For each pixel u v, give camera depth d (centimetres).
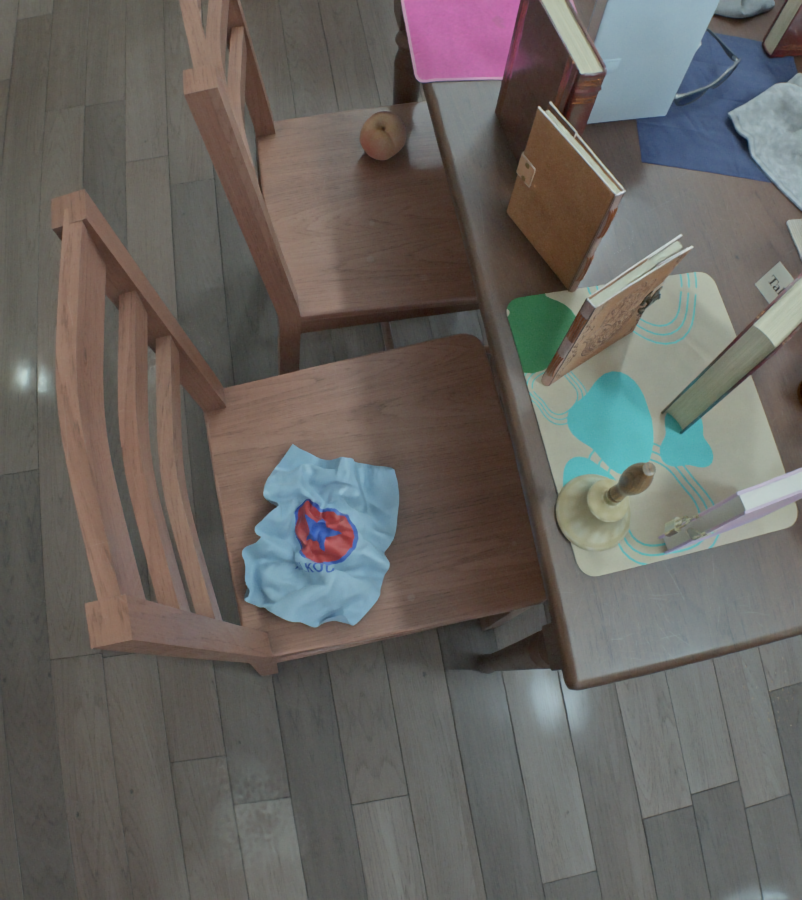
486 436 111.8
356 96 188.0
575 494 76.4
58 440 155.8
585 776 139.4
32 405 158.0
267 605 100.3
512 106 88.1
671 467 80.0
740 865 134.3
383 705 142.4
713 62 100.0
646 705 144.1
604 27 78.3
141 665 142.4
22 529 149.5
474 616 103.7
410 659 145.3
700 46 101.0
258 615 102.3
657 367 83.7
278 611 98.1
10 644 142.1
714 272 88.4
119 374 73.8
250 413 111.3
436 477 109.5
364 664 144.7
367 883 131.6
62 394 58.9
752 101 93.9
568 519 76.4
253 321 166.3
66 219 64.0
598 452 80.2
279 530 103.5
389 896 131.0
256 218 90.8
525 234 88.1
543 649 91.5
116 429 157.2
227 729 139.5
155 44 192.1
